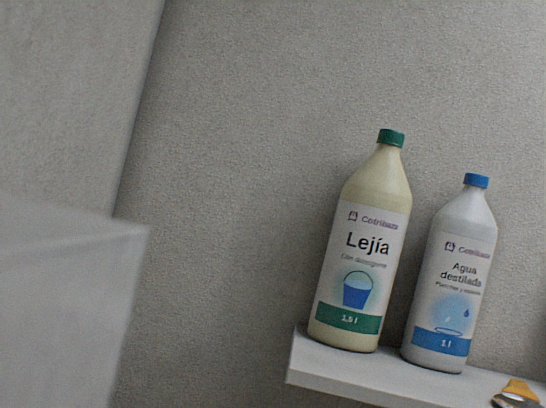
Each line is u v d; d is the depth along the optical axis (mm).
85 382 234
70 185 777
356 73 954
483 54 944
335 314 848
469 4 946
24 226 193
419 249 949
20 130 614
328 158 956
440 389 757
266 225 961
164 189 969
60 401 210
